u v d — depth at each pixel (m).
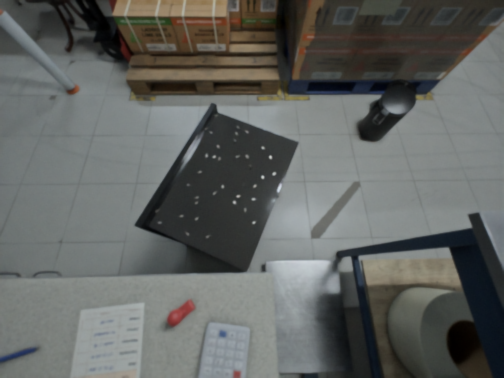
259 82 1.713
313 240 1.269
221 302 0.476
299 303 1.077
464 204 1.367
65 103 1.606
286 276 1.121
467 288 0.532
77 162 1.430
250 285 0.489
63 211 1.308
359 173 1.434
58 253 1.221
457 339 0.894
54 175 1.393
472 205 1.365
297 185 1.395
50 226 1.274
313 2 1.083
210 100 1.639
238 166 0.790
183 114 1.587
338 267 1.217
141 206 1.327
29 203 1.322
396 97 1.260
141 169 1.419
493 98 1.692
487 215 0.454
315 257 1.235
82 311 0.464
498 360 0.468
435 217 1.332
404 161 1.473
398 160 1.475
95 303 0.471
